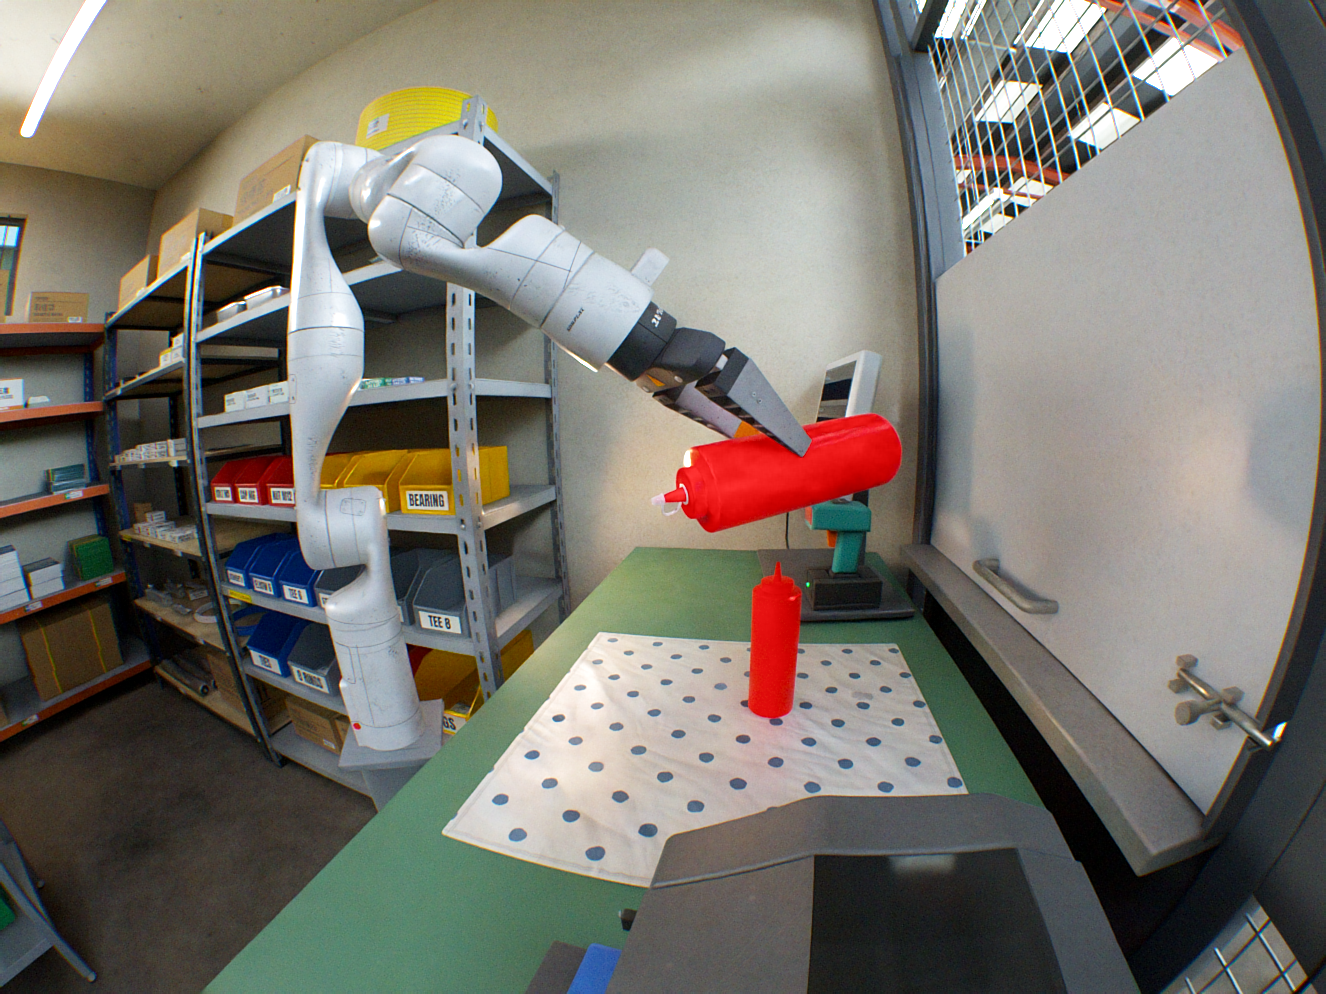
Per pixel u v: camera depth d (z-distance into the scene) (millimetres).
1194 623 246
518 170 1053
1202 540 247
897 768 422
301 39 1081
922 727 483
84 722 1014
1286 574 155
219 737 1332
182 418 1719
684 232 1183
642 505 1327
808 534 1259
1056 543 489
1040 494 532
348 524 456
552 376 1263
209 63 929
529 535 1406
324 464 1103
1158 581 300
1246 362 190
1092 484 416
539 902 281
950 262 884
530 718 534
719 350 302
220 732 1364
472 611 948
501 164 1008
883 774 416
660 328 327
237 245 1067
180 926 496
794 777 428
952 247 876
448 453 1143
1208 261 209
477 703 1070
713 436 1262
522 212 1247
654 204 1182
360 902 244
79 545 1205
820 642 723
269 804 1091
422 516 938
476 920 255
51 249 973
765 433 360
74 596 1122
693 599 921
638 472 1314
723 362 307
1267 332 164
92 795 706
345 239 1282
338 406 449
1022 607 492
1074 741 319
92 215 1184
